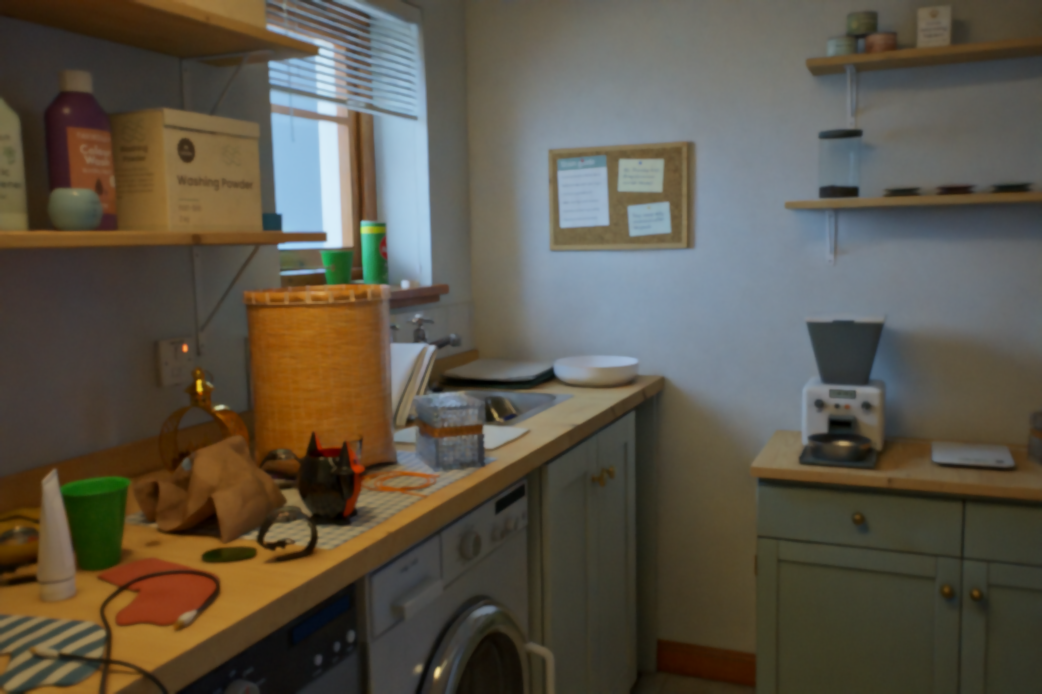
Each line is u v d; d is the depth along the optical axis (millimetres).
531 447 1862
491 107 2894
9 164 1308
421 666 1533
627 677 2509
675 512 2811
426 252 2733
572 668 2121
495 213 2928
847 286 2553
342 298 1591
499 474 1689
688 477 2784
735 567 2760
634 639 2562
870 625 2227
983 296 2429
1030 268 2382
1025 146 2356
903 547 2172
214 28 1552
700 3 2619
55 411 1560
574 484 2101
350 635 1340
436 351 2236
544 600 1965
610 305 2817
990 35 2359
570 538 2086
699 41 2632
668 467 2804
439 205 2774
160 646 980
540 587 1963
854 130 2383
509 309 2946
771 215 2609
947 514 2128
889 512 2175
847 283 2552
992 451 2283
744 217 2637
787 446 2452
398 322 2556
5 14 1443
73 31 1562
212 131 1606
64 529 1115
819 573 2259
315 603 1178
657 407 2796
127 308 1694
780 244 2608
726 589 2777
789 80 2552
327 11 2525
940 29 2318
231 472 1390
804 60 2531
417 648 1519
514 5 2829
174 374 1783
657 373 2785
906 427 2535
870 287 2531
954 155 2419
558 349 2898
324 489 1348
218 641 1015
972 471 2170
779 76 2560
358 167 2714
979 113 2387
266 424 1634
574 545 2112
